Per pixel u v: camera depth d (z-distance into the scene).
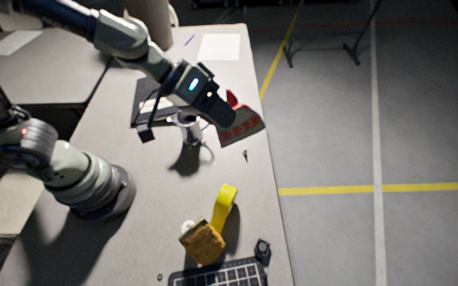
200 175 0.610
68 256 0.493
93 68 0.974
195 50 1.032
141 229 0.523
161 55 0.265
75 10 0.210
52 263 0.485
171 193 0.579
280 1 3.013
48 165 0.364
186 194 0.576
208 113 0.301
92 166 0.444
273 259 0.472
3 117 0.284
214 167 0.624
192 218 0.535
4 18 1.388
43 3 0.194
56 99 0.847
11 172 0.986
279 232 0.506
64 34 1.199
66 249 0.502
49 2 0.197
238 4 3.043
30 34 1.216
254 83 0.855
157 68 0.263
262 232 0.508
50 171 0.369
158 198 0.572
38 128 0.346
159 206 0.558
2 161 0.321
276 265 0.465
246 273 0.455
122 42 0.235
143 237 0.512
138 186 0.596
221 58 0.977
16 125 0.297
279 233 0.505
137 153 0.666
